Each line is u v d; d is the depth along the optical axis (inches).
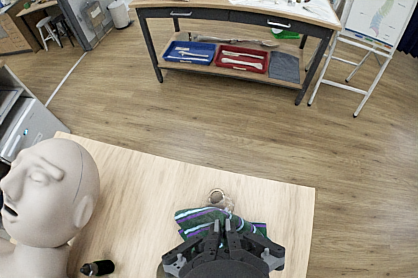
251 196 15.19
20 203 7.45
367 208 45.89
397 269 36.04
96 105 66.51
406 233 40.54
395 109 62.57
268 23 39.75
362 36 39.97
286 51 64.51
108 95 68.53
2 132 37.99
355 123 59.60
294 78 57.43
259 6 37.97
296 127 59.33
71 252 12.96
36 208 7.62
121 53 80.99
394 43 37.34
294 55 63.46
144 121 62.03
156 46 81.61
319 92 66.28
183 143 57.81
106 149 17.55
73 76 76.09
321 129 58.76
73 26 70.92
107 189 15.68
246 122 60.62
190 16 44.00
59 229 8.81
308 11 37.67
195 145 57.38
